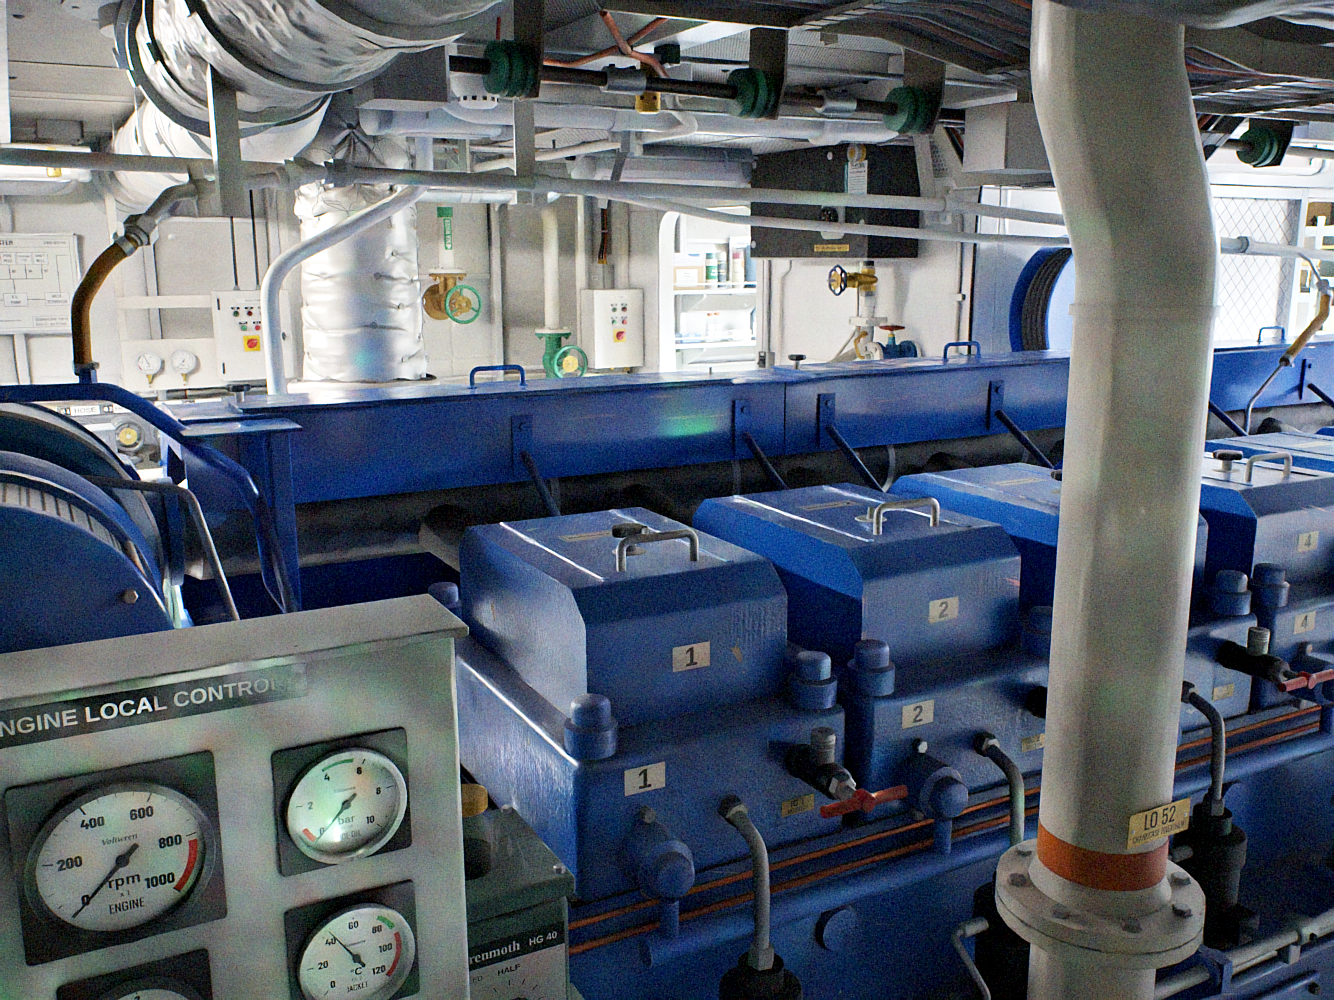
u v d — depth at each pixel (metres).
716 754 1.349
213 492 1.892
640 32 1.868
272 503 1.837
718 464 2.408
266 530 1.821
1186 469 0.879
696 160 4.089
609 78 2.009
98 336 5.356
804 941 1.513
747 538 1.738
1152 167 0.815
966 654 1.610
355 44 1.368
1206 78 1.777
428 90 1.821
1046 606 1.625
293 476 1.947
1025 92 2.268
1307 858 1.998
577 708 1.282
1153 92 0.797
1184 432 0.872
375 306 3.103
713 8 1.606
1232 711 1.800
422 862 0.916
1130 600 0.896
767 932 1.330
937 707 1.502
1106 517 0.892
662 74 2.134
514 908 1.108
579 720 1.282
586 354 5.948
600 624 1.331
